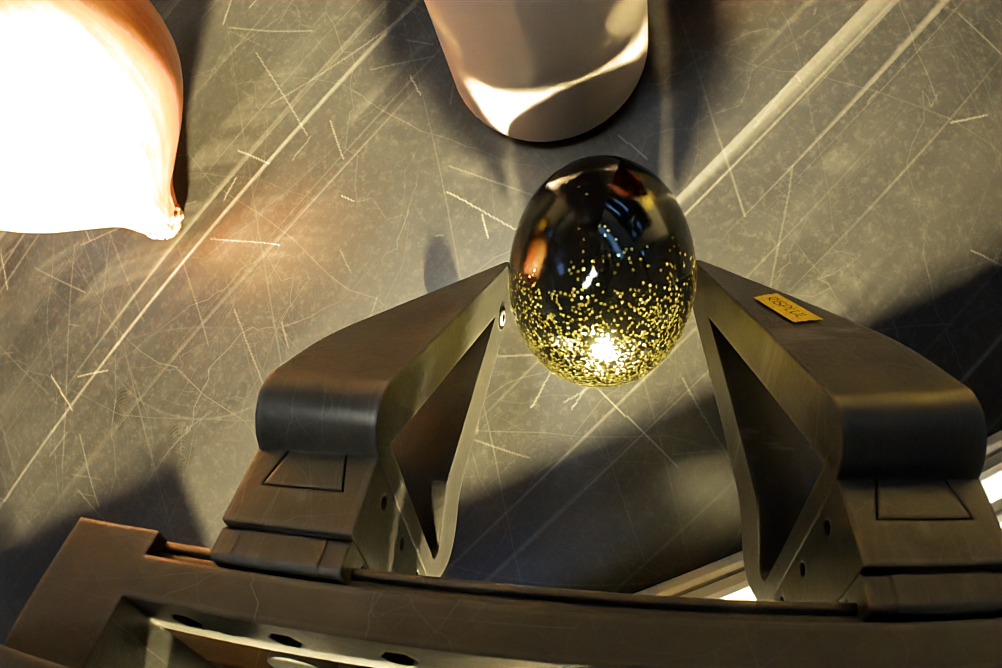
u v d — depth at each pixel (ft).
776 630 0.186
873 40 0.480
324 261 0.568
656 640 0.189
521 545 0.524
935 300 0.466
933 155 0.469
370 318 0.343
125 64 0.406
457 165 0.547
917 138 0.472
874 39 0.480
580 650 0.189
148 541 0.239
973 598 0.179
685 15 0.512
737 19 0.504
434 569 0.348
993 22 0.458
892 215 0.475
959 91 0.465
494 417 0.532
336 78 0.573
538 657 0.189
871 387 0.229
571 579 0.515
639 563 0.504
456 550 0.535
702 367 0.500
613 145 0.521
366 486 0.246
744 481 0.345
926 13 0.471
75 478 0.619
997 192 0.457
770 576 0.301
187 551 0.244
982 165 0.460
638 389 0.510
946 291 0.464
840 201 0.483
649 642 0.189
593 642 0.191
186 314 0.596
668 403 0.505
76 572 0.228
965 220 0.462
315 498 0.243
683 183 0.508
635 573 0.505
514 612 0.202
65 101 0.375
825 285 0.484
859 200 0.480
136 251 0.611
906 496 0.211
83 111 0.388
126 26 0.406
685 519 0.499
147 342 0.604
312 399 0.259
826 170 0.486
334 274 0.566
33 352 0.636
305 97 0.579
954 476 0.213
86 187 0.427
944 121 0.467
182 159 0.604
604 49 0.397
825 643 0.180
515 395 0.529
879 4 0.480
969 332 0.459
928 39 0.471
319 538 0.231
